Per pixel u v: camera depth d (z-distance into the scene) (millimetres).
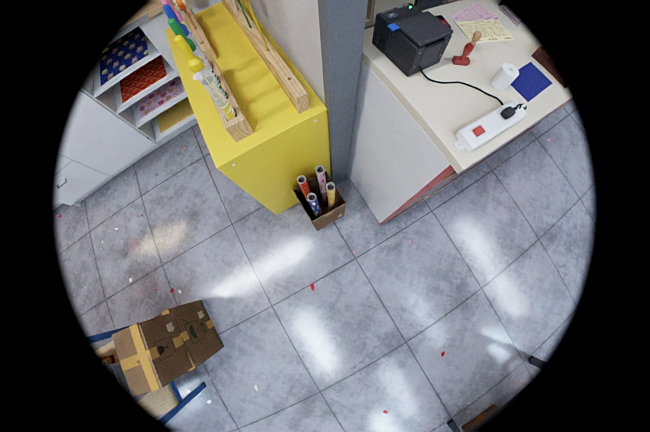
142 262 1373
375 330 1215
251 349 1215
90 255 1402
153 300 1306
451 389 1099
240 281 1319
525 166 1415
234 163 704
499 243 1295
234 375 1178
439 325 1199
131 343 767
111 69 1005
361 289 1277
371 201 1282
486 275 1252
